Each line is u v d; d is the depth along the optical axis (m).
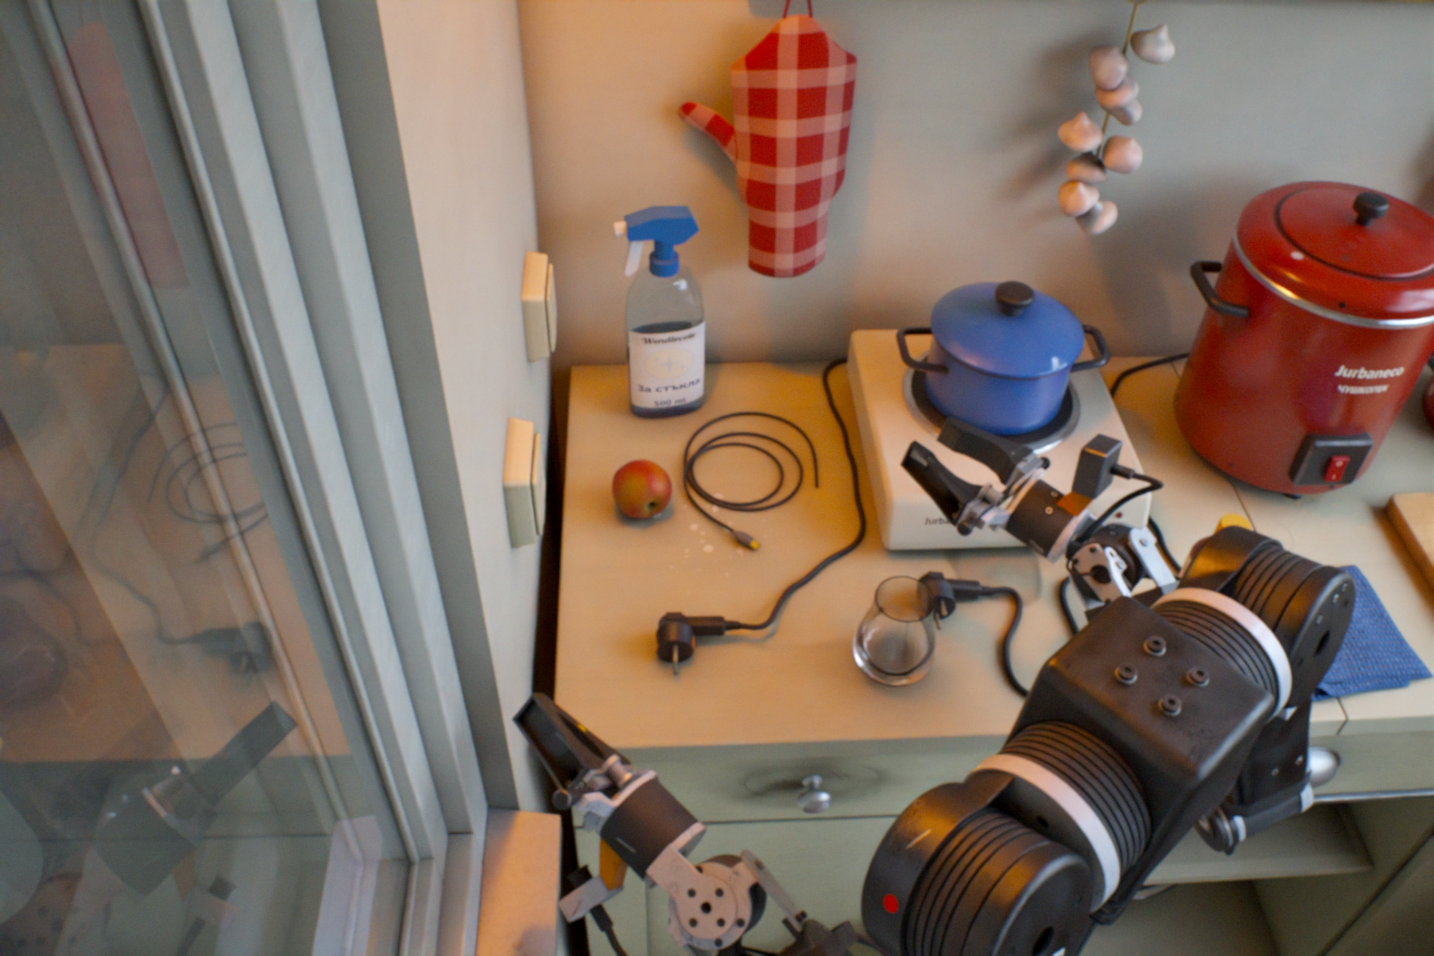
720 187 1.322
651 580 1.241
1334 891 1.599
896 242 1.385
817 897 1.404
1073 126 1.237
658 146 1.283
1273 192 1.258
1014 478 1.099
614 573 1.247
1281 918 1.741
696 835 0.830
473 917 0.931
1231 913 1.793
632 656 1.172
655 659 1.170
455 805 0.922
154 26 0.433
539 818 1.038
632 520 1.301
